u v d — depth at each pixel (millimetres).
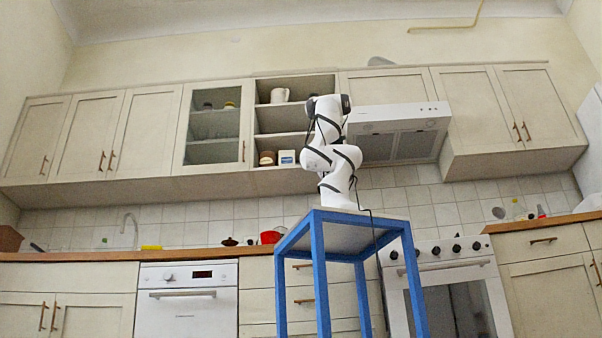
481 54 3385
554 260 1832
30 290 1740
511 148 2489
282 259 1651
